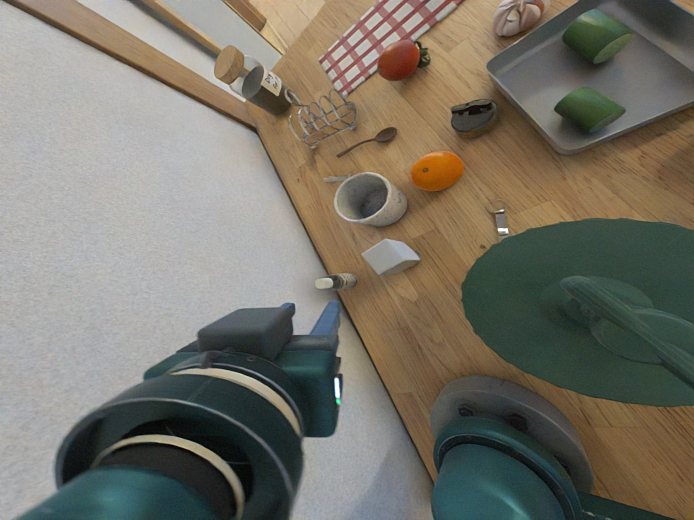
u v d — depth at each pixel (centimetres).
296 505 21.9
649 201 24.1
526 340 20.3
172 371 8.7
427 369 35.4
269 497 6.8
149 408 6.9
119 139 32.0
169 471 5.6
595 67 26.8
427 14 37.9
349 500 25.4
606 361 17.6
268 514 6.8
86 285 20.7
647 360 10.7
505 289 21.3
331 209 47.3
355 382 35.9
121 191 27.9
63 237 21.5
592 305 11.7
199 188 37.0
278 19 195.6
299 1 182.1
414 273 37.3
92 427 7.6
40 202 21.9
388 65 35.2
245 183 46.4
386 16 42.3
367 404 35.0
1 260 18.1
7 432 14.2
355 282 41.7
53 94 29.1
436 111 36.7
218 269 30.8
